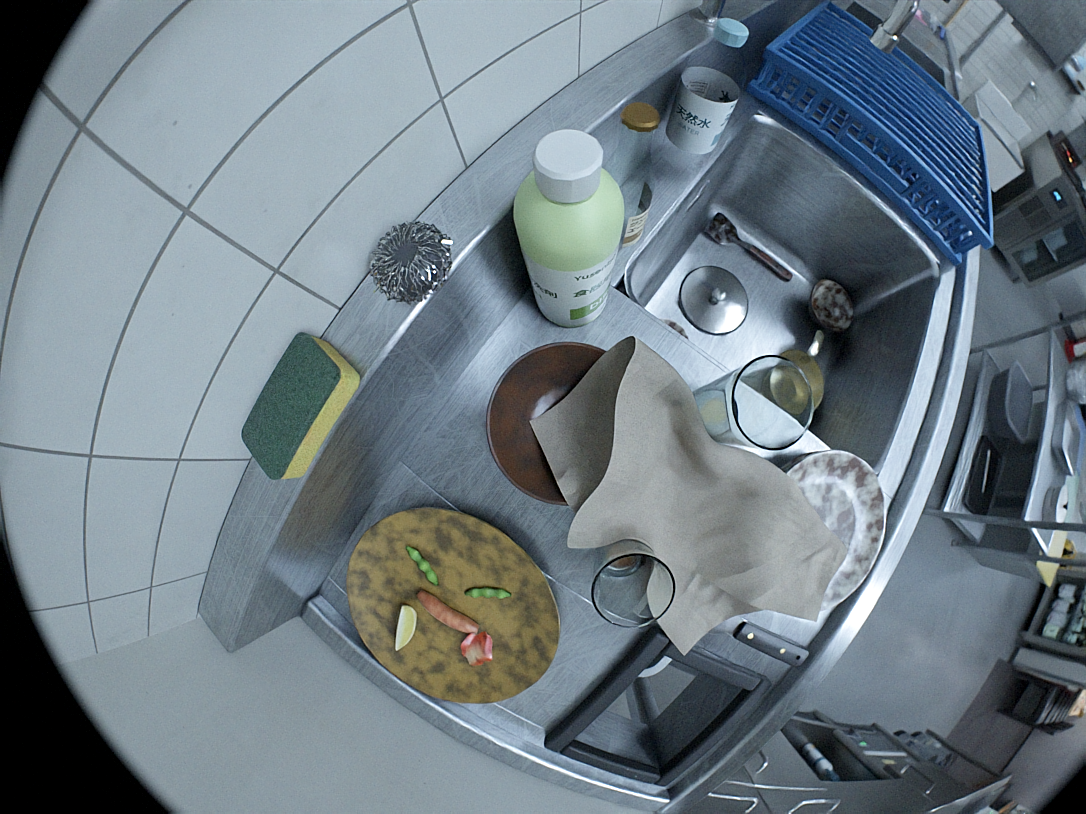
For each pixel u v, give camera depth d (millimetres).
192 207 87
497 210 250
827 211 565
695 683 393
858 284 650
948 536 1185
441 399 365
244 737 90
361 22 103
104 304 56
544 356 329
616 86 285
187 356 118
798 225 641
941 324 438
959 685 981
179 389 118
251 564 179
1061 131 730
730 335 690
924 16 886
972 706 920
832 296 692
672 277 704
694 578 342
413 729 251
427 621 306
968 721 883
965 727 870
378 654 276
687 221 601
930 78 482
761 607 301
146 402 95
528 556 317
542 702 303
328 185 159
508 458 312
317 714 182
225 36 51
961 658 1030
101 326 57
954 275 464
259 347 172
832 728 817
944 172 440
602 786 255
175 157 65
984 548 967
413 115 179
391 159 189
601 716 364
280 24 70
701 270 705
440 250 214
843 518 341
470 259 251
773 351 691
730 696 323
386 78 142
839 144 467
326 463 220
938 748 670
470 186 252
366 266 232
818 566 322
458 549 326
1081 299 1305
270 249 146
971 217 375
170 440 118
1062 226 943
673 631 319
